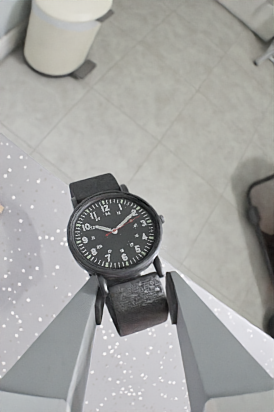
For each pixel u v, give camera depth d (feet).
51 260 0.705
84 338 0.309
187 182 4.338
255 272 4.498
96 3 2.904
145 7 4.659
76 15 2.834
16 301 0.662
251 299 4.405
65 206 0.736
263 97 5.166
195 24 4.951
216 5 5.262
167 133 4.360
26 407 0.184
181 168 4.342
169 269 0.797
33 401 0.191
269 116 5.129
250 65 5.214
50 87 3.900
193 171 4.399
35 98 3.811
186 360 0.313
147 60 4.466
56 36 3.101
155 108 4.364
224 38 5.125
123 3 4.528
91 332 0.361
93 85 4.107
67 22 2.871
